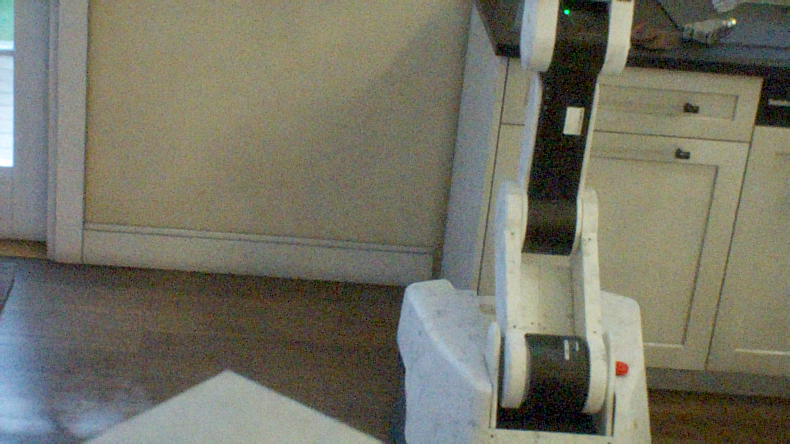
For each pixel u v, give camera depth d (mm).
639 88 3419
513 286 3034
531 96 3090
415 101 4050
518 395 2934
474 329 3180
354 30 3969
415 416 3141
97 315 3896
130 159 4087
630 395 2994
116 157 4083
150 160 4090
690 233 3561
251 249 4183
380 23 3965
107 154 4079
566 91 3022
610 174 3497
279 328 3922
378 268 4218
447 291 3348
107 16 3934
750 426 3665
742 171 3498
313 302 4088
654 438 3565
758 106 3442
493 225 3529
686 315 3644
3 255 4182
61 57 3953
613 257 3579
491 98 3458
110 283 4082
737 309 3634
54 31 3942
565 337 2986
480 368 3016
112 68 3988
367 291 4187
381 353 3843
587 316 3015
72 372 3602
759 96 3440
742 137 3465
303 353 3803
